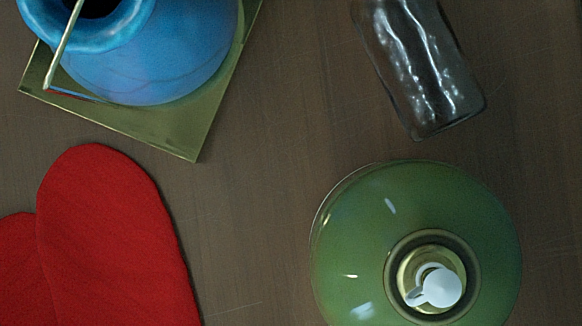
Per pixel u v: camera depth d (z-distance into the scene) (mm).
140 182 769
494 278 641
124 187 768
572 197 772
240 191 772
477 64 772
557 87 772
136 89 696
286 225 772
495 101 772
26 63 772
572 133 772
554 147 772
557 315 772
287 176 772
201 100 764
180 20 663
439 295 551
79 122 772
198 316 769
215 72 764
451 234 596
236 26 722
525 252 772
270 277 772
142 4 552
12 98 772
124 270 768
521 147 772
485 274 636
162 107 764
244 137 772
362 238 639
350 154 772
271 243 772
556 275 772
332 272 647
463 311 595
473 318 640
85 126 772
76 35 555
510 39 772
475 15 772
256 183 772
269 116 772
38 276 768
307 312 772
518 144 772
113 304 768
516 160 772
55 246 766
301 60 772
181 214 772
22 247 768
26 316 768
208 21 685
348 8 772
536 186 772
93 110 764
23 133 772
